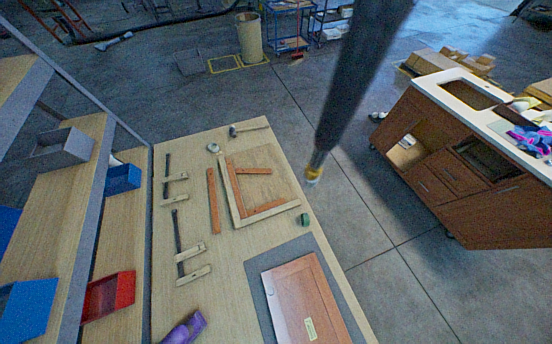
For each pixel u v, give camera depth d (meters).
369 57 0.087
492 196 1.180
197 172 1.087
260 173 1.045
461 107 1.245
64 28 4.079
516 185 1.056
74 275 0.520
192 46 3.861
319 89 2.969
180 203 0.977
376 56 0.087
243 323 0.700
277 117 2.597
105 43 3.799
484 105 1.465
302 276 0.769
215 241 0.868
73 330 0.475
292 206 0.924
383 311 1.376
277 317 0.692
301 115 2.618
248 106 2.738
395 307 1.389
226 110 2.690
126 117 2.617
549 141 1.013
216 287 0.765
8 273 0.516
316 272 0.774
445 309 1.380
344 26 3.840
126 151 1.157
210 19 4.716
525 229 1.085
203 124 2.526
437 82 1.414
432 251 1.606
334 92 0.113
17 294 0.420
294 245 0.851
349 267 1.540
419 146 2.045
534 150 0.993
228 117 2.604
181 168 1.104
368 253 1.600
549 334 1.298
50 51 3.774
